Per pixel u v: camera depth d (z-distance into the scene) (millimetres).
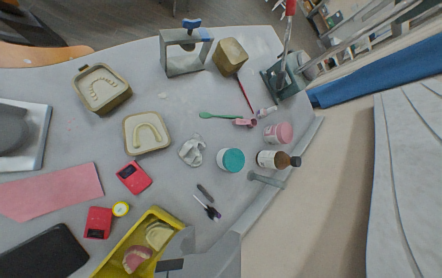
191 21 191
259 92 438
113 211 199
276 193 357
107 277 166
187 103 309
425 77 372
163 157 270
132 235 218
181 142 292
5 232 146
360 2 2535
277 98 461
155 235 225
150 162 256
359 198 201
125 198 225
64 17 741
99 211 190
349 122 433
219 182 327
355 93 534
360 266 131
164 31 195
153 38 282
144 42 271
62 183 175
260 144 412
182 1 1257
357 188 220
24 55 365
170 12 1174
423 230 109
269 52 504
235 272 106
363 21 2669
